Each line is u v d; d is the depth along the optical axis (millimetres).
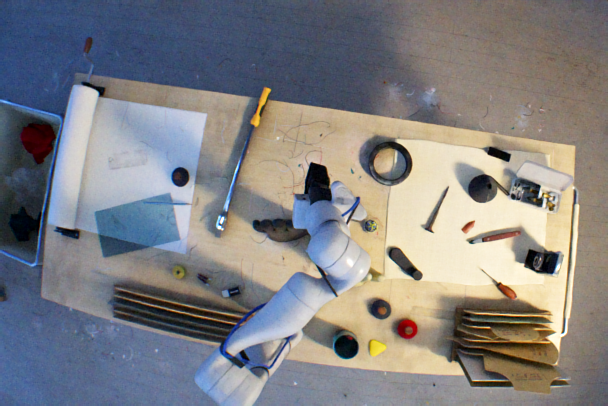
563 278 1644
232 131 1485
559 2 2927
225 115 1489
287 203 1485
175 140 1431
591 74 2874
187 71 2330
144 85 1435
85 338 1899
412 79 2610
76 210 1248
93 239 1290
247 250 1424
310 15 2549
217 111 1485
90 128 1312
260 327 727
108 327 1954
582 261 2628
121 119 1393
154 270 1331
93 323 1933
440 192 1606
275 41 2477
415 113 2578
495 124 2668
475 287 1569
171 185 1401
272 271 1431
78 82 1369
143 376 1950
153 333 2020
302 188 1506
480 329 1490
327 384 2191
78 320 1909
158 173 1396
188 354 2047
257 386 728
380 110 2538
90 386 1842
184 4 2389
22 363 1731
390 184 1548
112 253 1301
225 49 2403
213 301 1363
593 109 2829
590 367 2516
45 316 1849
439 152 1632
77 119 1250
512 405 2376
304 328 1417
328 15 2573
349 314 1460
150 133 1412
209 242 1398
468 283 1566
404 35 2650
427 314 1516
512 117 2699
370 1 2644
